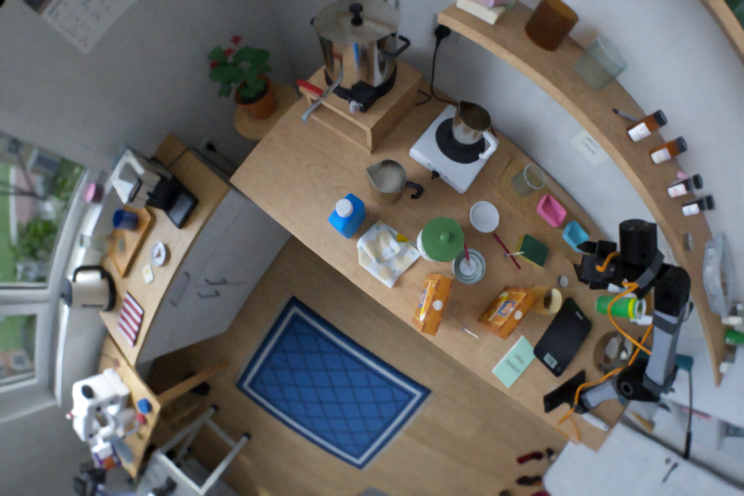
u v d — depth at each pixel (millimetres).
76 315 646
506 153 677
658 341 240
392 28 353
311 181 670
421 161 644
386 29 352
